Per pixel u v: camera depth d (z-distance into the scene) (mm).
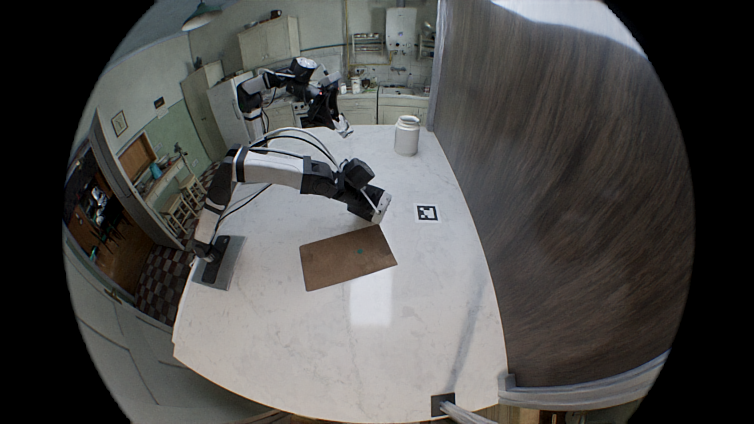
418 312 476
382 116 2185
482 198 599
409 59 1984
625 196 111
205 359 328
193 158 2272
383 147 991
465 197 739
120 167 530
